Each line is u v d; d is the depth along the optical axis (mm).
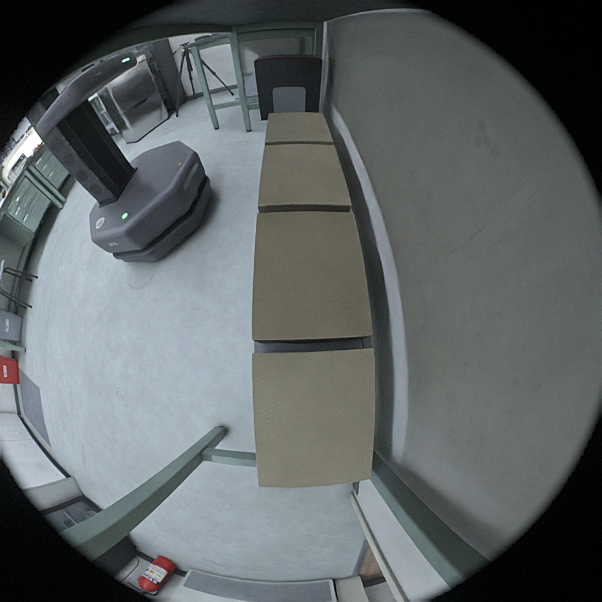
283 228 351
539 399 56
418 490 181
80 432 485
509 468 55
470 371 155
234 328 624
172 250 701
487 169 98
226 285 660
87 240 755
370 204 424
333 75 422
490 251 126
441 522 84
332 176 387
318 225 352
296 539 408
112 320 633
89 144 250
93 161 306
